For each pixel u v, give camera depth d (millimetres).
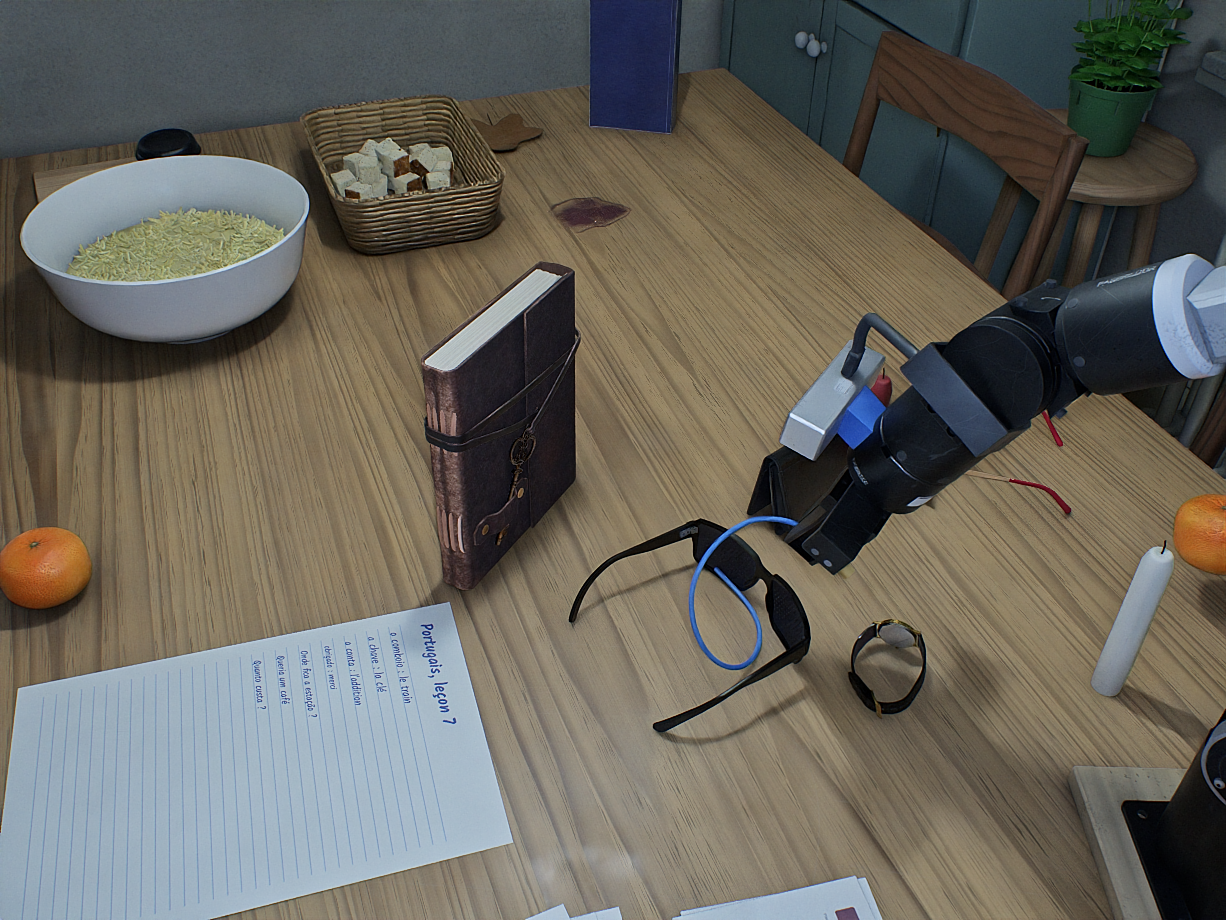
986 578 895
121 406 1047
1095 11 1882
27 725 770
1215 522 824
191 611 853
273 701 789
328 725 774
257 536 917
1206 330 524
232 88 2320
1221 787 604
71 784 735
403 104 1423
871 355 718
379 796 733
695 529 883
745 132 1543
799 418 669
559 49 2518
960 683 813
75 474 972
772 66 2412
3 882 682
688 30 2601
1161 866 682
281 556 900
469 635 840
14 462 982
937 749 769
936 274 1259
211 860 695
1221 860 628
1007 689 810
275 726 773
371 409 1050
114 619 846
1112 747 773
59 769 744
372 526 929
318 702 789
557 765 754
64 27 2147
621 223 1337
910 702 788
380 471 982
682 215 1355
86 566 850
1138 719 792
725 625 852
